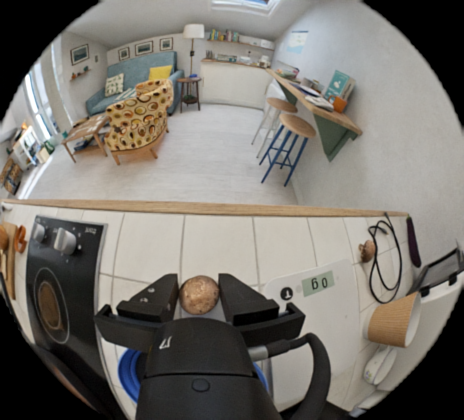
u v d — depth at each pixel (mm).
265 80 1803
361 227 248
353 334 122
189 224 202
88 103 1185
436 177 163
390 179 455
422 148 217
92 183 1158
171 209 208
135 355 91
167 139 1595
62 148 1355
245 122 2005
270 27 1017
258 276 182
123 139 1034
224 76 1763
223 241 198
